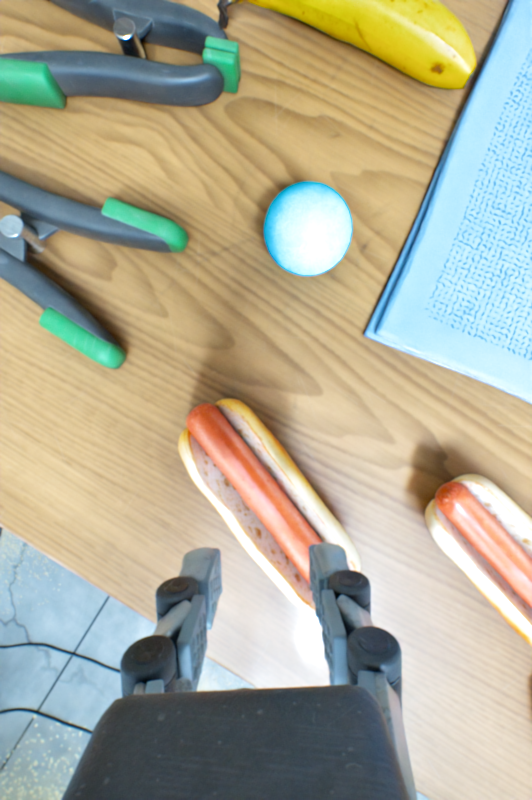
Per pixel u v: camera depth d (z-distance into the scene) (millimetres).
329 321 241
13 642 1062
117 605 1078
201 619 108
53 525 226
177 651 97
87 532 227
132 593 225
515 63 246
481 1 261
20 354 233
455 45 221
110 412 232
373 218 247
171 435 232
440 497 203
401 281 233
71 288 237
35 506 227
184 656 97
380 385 239
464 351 231
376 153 250
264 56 253
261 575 228
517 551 199
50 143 244
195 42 238
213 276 241
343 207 202
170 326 237
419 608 229
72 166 243
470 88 256
